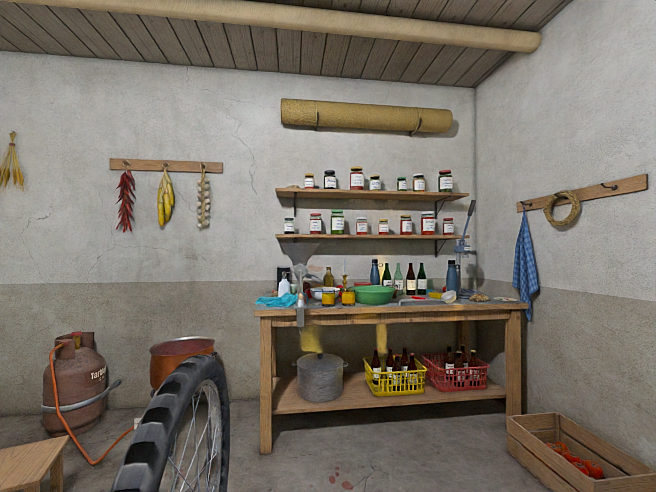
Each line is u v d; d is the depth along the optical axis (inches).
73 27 69.33
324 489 52.48
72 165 79.27
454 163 93.94
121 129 80.99
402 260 91.28
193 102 83.58
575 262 61.46
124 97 81.18
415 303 68.08
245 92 85.53
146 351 81.21
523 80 75.24
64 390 66.25
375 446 64.11
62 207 78.83
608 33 55.06
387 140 91.07
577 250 61.03
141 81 81.81
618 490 44.92
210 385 22.38
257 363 85.13
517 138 77.24
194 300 83.02
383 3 62.77
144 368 81.09
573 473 47.50
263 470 57.08
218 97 84.51
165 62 82.12
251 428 70.73
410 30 65.85
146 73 82.01
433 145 93.06
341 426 71.51
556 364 65.87
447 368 79.72
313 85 88.20
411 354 73.70
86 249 79.49
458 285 79.69
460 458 60.34
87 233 79.57
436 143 93.21
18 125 77.66
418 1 62.89
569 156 62.79
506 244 81.19
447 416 75.82
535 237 71.54
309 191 78.06
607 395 55.24
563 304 64.17
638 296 50.30
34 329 77.63
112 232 80.40
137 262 81.15
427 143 92.80
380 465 58.39
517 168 77.24
